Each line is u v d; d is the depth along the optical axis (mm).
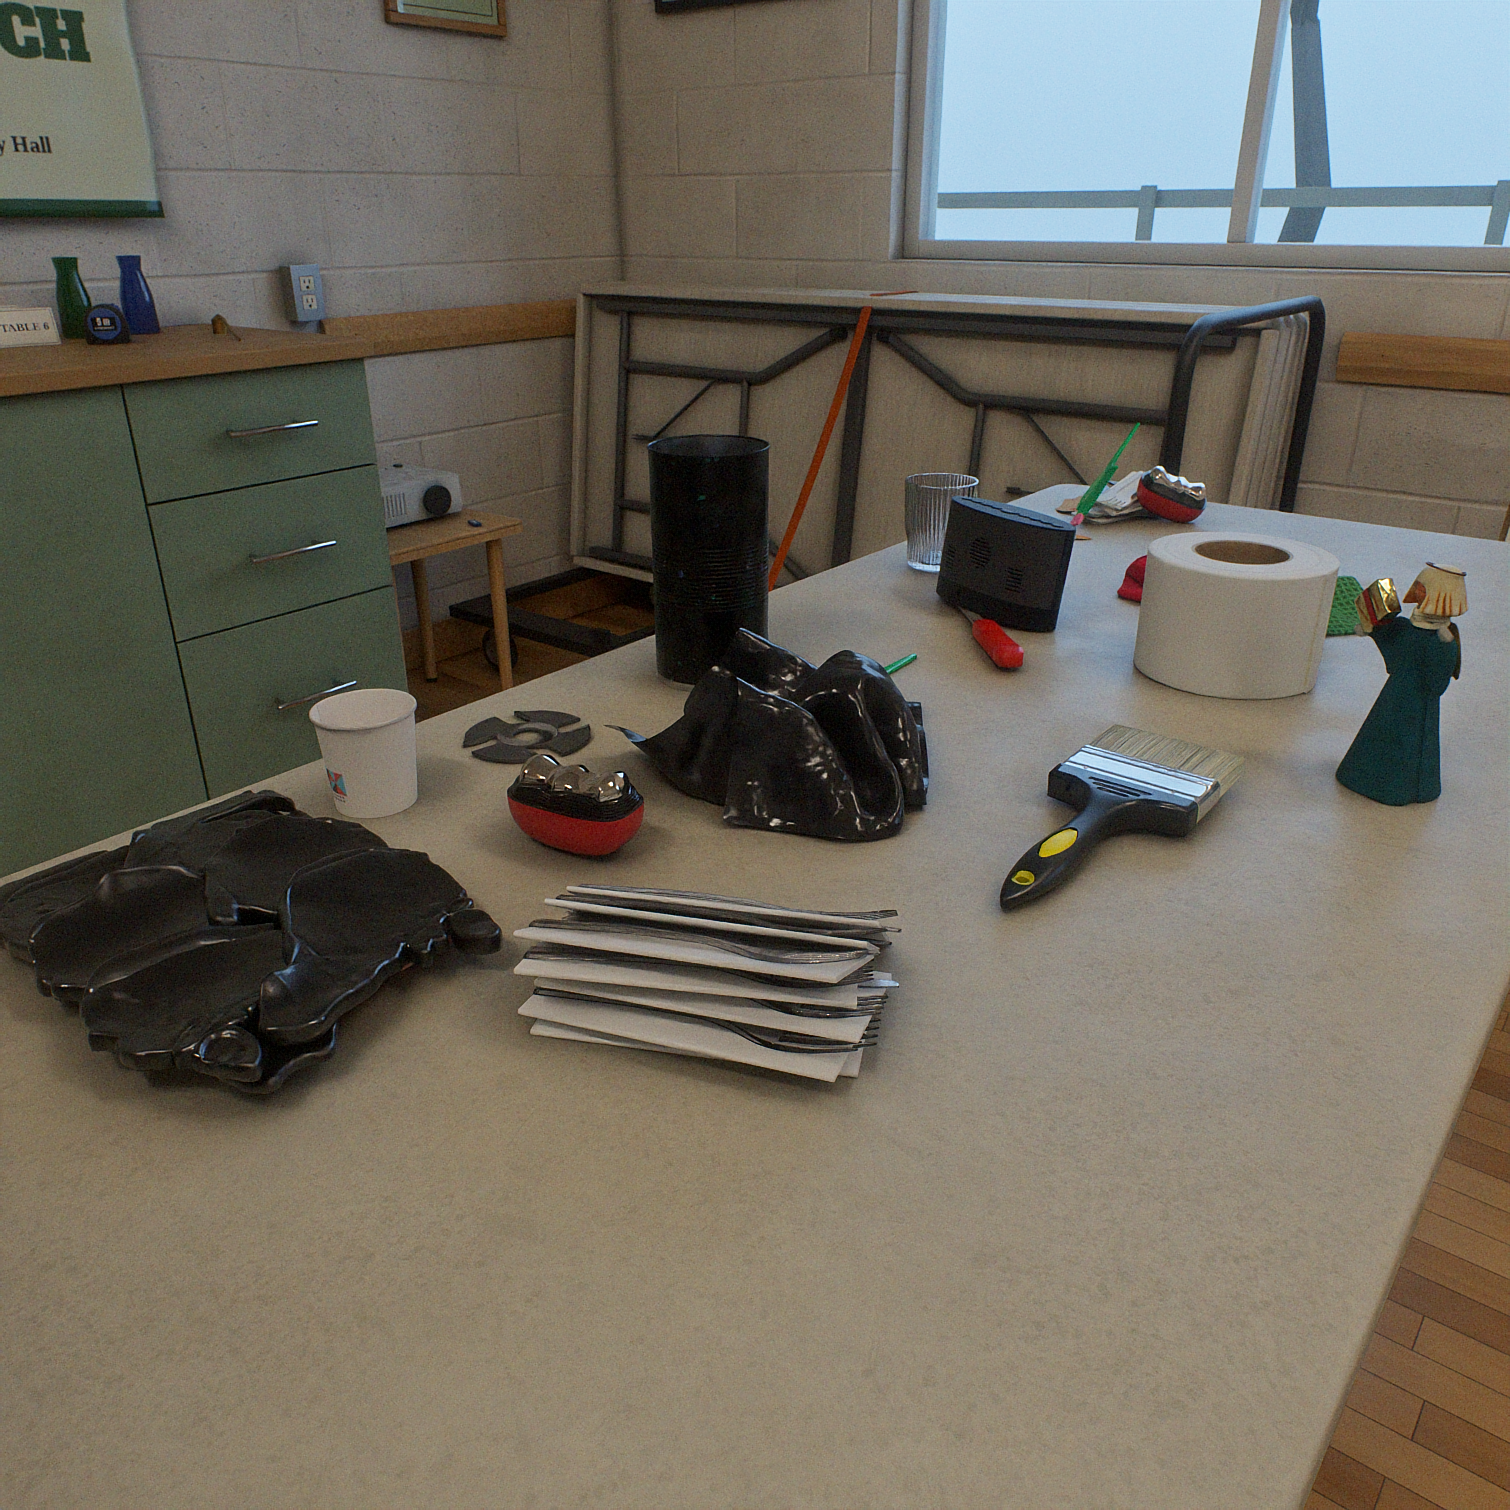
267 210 2633
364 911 663
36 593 1928
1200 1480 395
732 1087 573
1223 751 921
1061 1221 496
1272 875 751
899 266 2925
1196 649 1014
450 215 2989
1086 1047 599
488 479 3289
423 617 3075
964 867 762
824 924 629
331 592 2345
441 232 2982
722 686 818
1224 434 2337
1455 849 780
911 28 2776
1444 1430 1217
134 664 2080
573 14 3120
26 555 1902
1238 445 2325
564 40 3119
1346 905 718
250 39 2515
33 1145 540
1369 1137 540
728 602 1007
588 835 749
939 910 716
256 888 681
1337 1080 575
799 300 2822
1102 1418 416
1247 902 722
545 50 3082
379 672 2480
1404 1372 1278
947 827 811
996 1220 497
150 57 2377
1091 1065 586
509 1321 453
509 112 3046
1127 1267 475
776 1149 535
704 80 3095
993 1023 617
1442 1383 1265
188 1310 459
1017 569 1208
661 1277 472
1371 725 847
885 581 1343
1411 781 835
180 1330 451
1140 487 1565
